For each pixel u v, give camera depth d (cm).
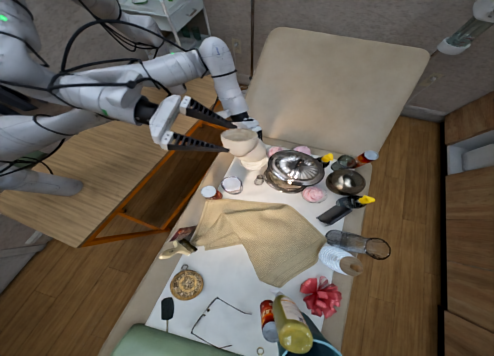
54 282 109.8
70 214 60.7
